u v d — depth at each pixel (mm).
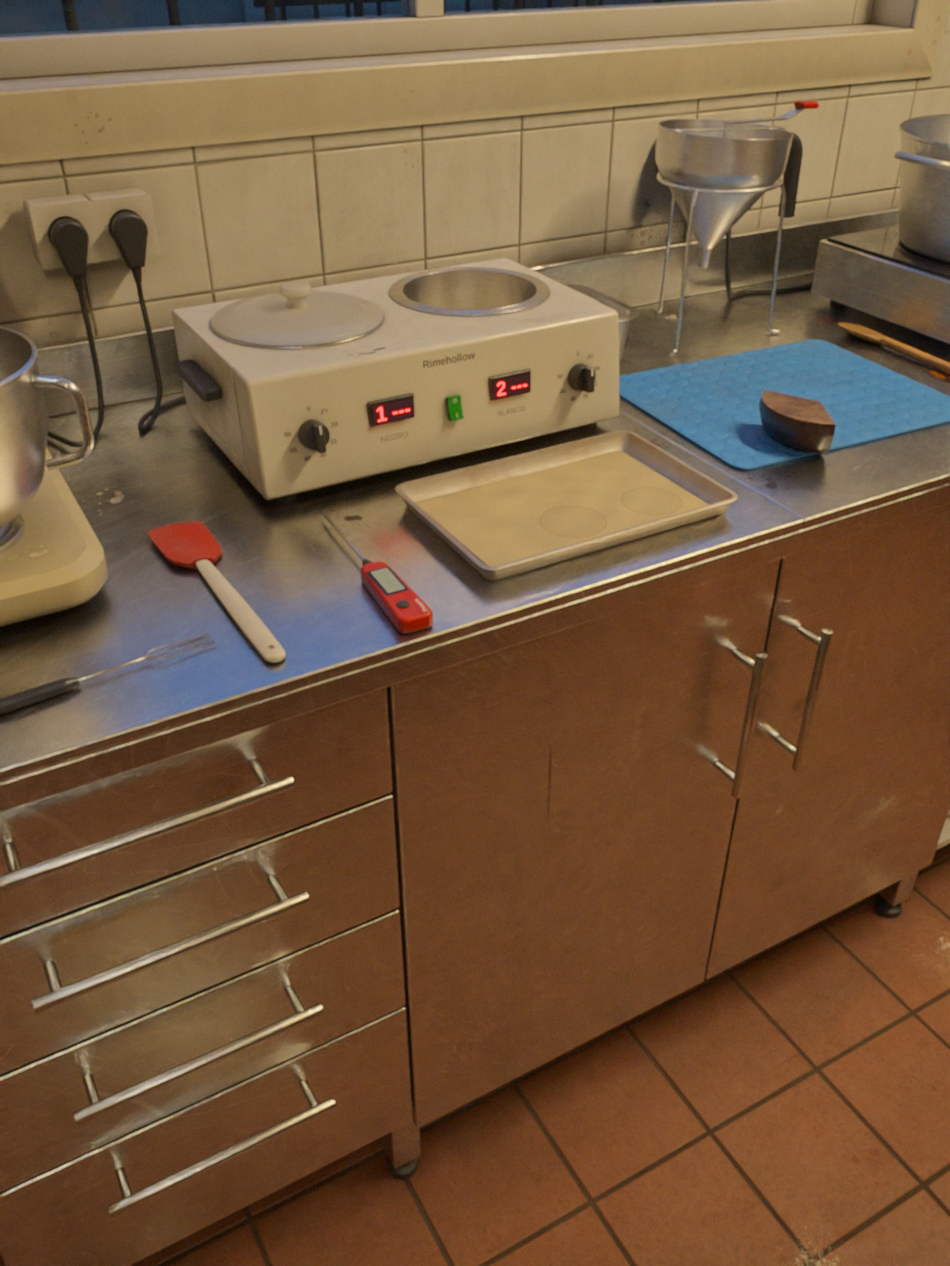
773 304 1542
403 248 1461
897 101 1758
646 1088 1571
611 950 1371
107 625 940
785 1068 1598
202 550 1029
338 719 949
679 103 1561
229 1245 1388
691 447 1245
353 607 964
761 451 1229
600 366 1241
